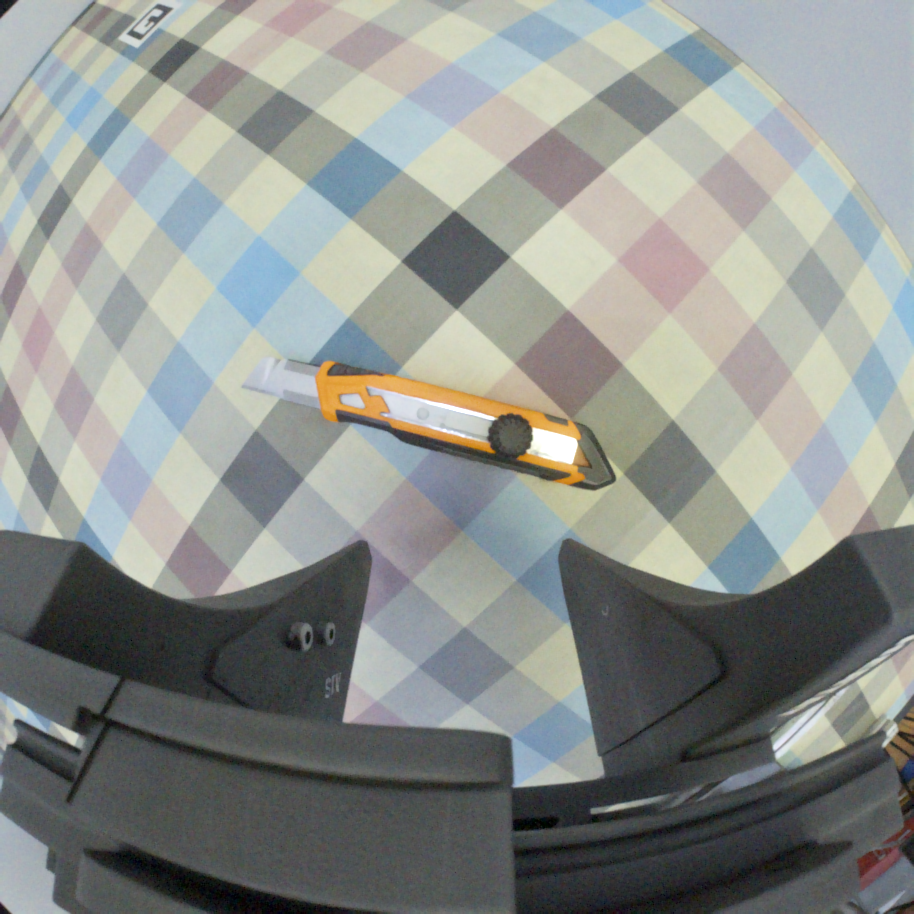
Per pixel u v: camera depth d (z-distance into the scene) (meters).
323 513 0.212
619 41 0.170
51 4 0.119
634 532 0.207
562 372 0.199
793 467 0.199
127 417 0.210
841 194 0.175
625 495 0.205
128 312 0.202
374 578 0.215
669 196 0.184
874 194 0.166
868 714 0.219
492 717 0.223
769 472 0.200
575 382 0.199
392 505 0.210
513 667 0.218
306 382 0.192
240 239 0.195
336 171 0.189
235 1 0.169
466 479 0.207
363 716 0.227
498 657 0.218
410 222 0.192
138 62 0.176
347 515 0.211
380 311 0.198
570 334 0.196
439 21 0.173
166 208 0.193
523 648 0.217
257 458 0.209
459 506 0.208
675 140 0.179
